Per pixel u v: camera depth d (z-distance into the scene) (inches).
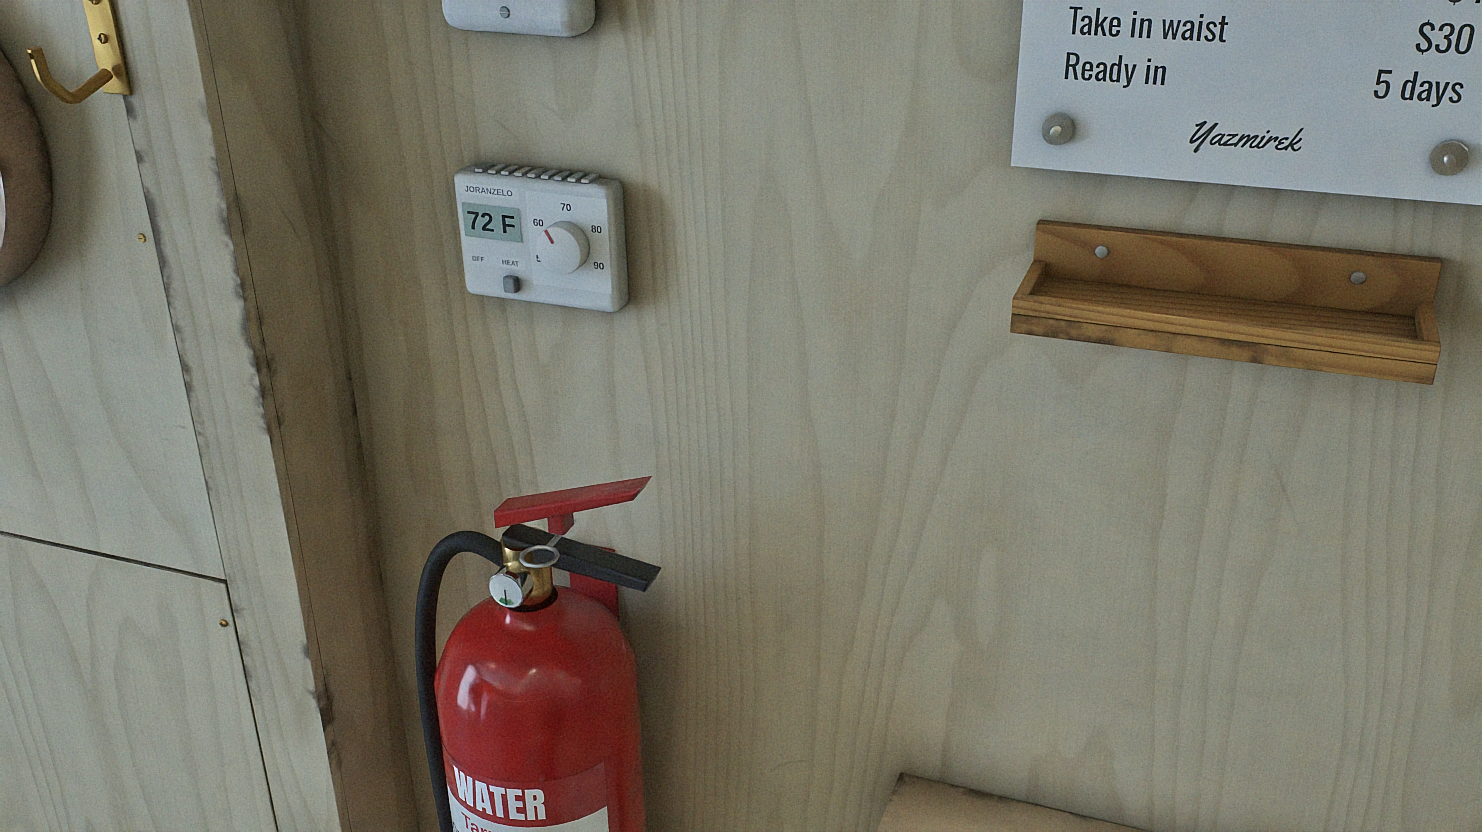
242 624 43.04
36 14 35.78
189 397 39.69
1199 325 29.58
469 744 37.77
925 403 35.95
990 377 35.00
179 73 34.98
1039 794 39.96
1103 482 35.12
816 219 34.85
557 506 36.20
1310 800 36.90
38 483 43.59
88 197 37.81
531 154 36.97
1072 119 30.68
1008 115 32.07
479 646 37.75
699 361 37.84
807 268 35.52
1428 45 27.67
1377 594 33.83
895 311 35.15
